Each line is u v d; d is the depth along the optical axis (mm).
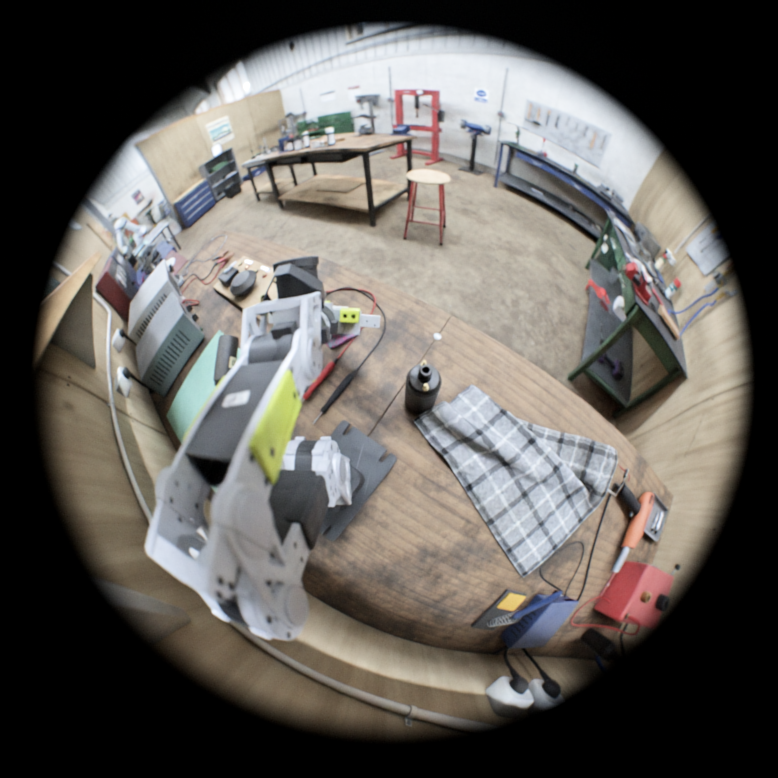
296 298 268
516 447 465
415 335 580
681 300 571
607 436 470
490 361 552
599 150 911
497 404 501
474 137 1962
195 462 132
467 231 2019
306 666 124
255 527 107
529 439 470
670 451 528
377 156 3003
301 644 180
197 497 128
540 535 402
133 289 726
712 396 282
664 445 609
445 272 1813
